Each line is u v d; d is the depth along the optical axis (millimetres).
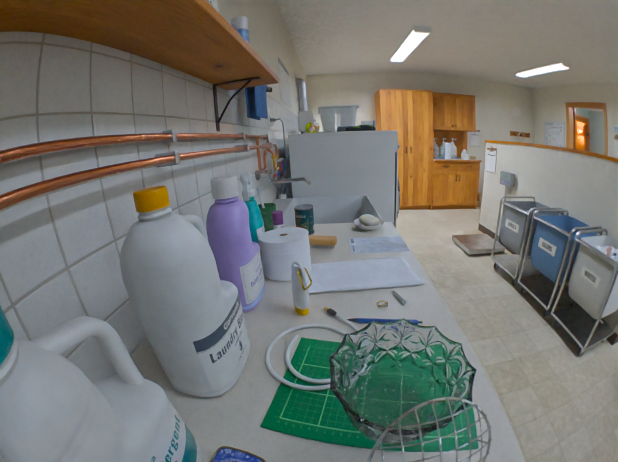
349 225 996
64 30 194
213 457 211
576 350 999
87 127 309
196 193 681
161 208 257
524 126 3960
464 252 2614
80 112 290
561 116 3031
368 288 560
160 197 255
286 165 1820
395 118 3854
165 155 490
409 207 4366
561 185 1603
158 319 261
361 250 768
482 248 2481
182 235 262
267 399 311
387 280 589
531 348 1188
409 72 3931
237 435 255
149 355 384
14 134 176
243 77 722
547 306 1357
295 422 273
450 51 2664
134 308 268
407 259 686
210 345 287
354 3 1700
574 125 2847
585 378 766
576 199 1424
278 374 355
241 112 1036
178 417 206
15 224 192
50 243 251
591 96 2106
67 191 282
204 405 297
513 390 961
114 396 168
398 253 727
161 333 268
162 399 189
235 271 473
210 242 464
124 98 385
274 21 1652
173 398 303
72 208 292
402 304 498
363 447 232
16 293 184
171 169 562
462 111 3814
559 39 1346
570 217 1465
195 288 261
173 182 572
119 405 157
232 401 307
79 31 220
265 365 374
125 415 148
